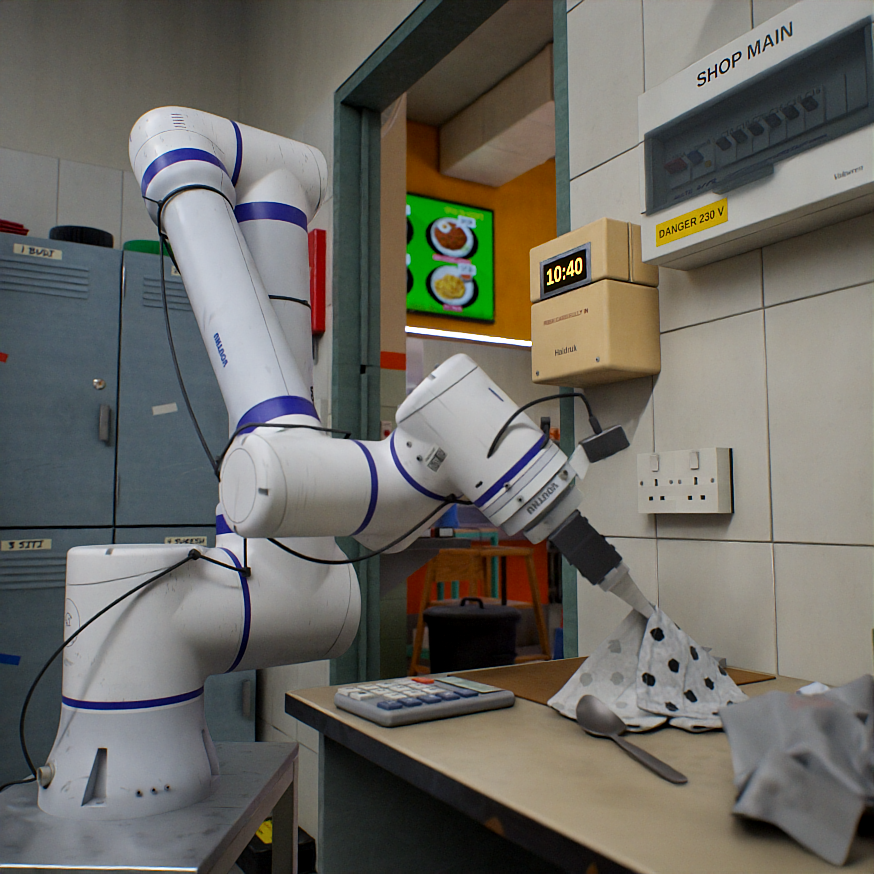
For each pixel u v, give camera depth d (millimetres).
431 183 5875
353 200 2321
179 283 2538
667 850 506
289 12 2709
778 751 520
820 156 941
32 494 2291
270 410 848
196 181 1044
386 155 3442
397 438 867
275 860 1162
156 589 955
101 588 943
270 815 2538
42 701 2264
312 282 2340
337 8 2372
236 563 1051
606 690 846
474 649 3026
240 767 1086
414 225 5712
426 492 858
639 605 835
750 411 1109
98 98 2882
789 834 531
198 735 987
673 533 1214
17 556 2259
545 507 806
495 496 814
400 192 3462
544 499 807
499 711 858
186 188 1033
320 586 1098
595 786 624
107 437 2376
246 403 861
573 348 1260
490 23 4669
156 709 945
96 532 2366
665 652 824
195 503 2511
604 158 1376
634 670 844
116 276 2447
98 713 931
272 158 1178
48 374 2335
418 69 2149
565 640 1412
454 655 3041
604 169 1375
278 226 1169
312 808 2273
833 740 569
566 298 1279
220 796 976
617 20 1363
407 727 796
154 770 927
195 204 1021
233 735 2515
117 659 936
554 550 8658
